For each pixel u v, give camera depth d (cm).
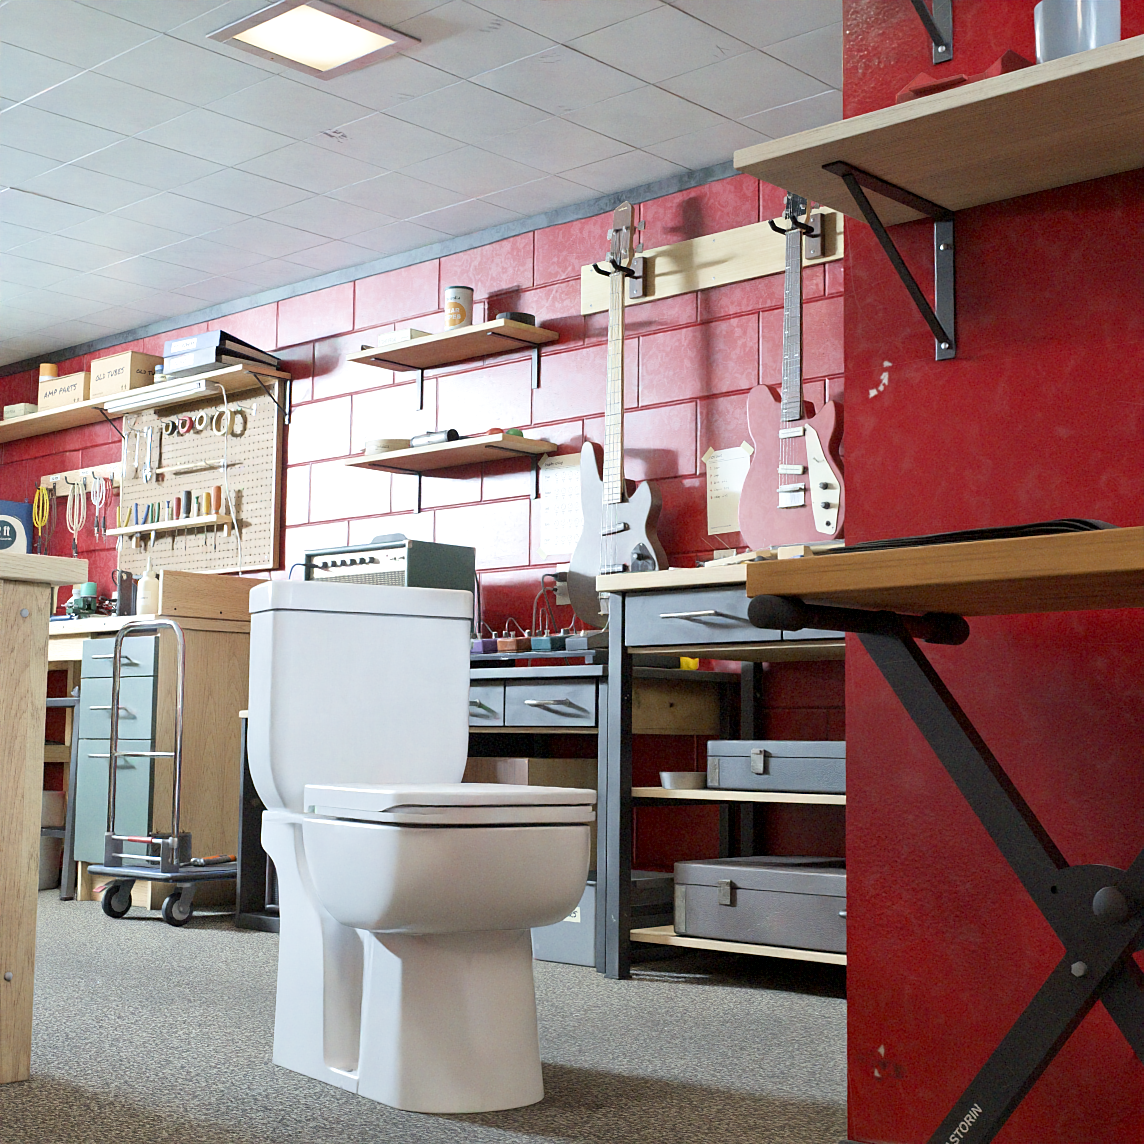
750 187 439.9
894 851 192.7
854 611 168.0
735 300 440.3
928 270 195.9
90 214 496.4
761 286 434.8
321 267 549.4
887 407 198.2
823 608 164.3
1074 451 181.6
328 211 491.2
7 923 258.0
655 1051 289.4
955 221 193.9
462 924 240.5
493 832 239.2
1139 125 166.6
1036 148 173.3
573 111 411.1
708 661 436.6
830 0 348.3
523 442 469.7
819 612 163.4
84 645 550.3
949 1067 185.7
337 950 262.8
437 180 462.8
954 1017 185.8
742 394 436.2
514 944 251.8
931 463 193.5
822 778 352.1
